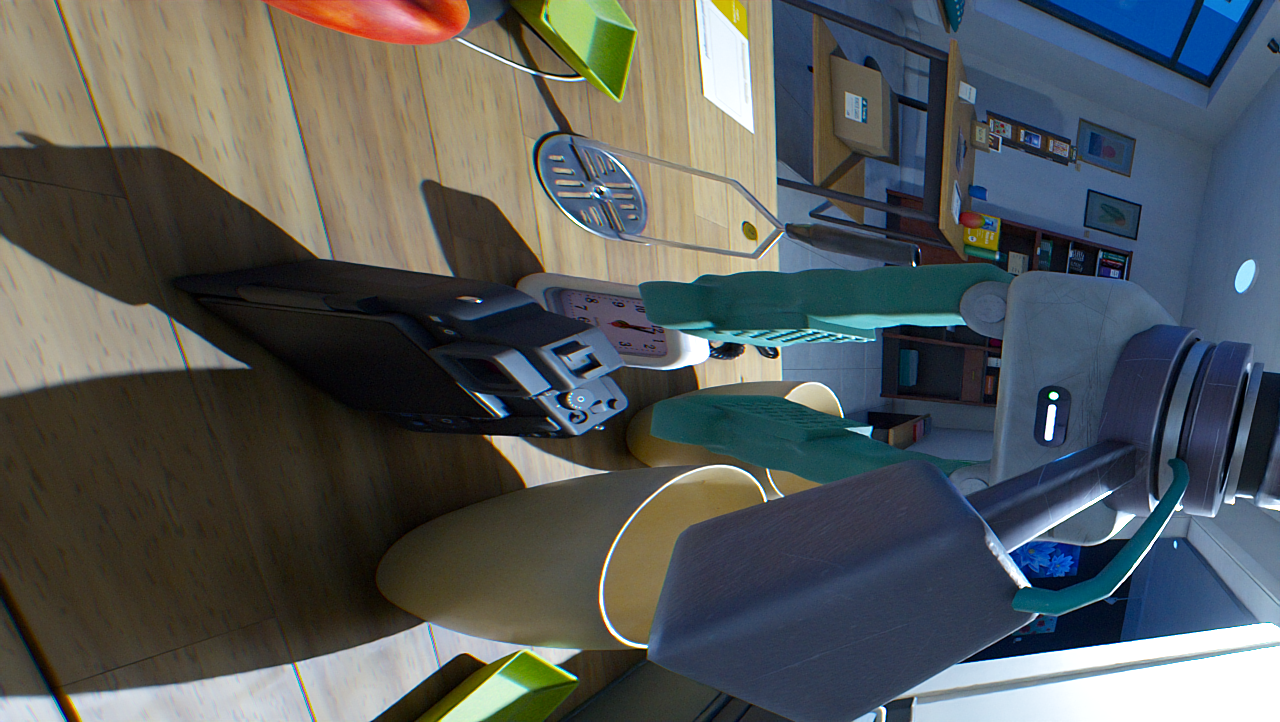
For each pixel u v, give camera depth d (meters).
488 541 0.249
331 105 0.219
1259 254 3.193
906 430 3.066
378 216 0.238
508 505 0.265
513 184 0.295
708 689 0.418
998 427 0.101
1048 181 3.998
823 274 0.111
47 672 0.170
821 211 2.460
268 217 0.205
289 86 0.207
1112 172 4.172
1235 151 3.874
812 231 0.394
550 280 0.304
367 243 0.236
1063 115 3.891
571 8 0.308
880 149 2.120
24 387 0.160
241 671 0.212
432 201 0.258
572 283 0.309
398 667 0.267
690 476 0.363
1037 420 0.098
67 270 0.165
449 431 0.263
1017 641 5.307
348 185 0.227
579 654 0.379
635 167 0.378
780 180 1.884
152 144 0.177
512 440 0.312
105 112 0.168
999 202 3.904
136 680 0.187
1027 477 0.066
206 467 0.197
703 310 0.111
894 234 2.499
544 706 0.339
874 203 2.021
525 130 0.298
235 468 0.204
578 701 0.383
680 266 0.435
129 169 0.173
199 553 0.198
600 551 0.259
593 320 0.329
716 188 0.469
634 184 0.377
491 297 0.236
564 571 0.252
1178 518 2.376
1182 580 3.936
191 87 0.184
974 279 0.108
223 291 0.189
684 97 0.418
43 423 0.164
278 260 0.209
